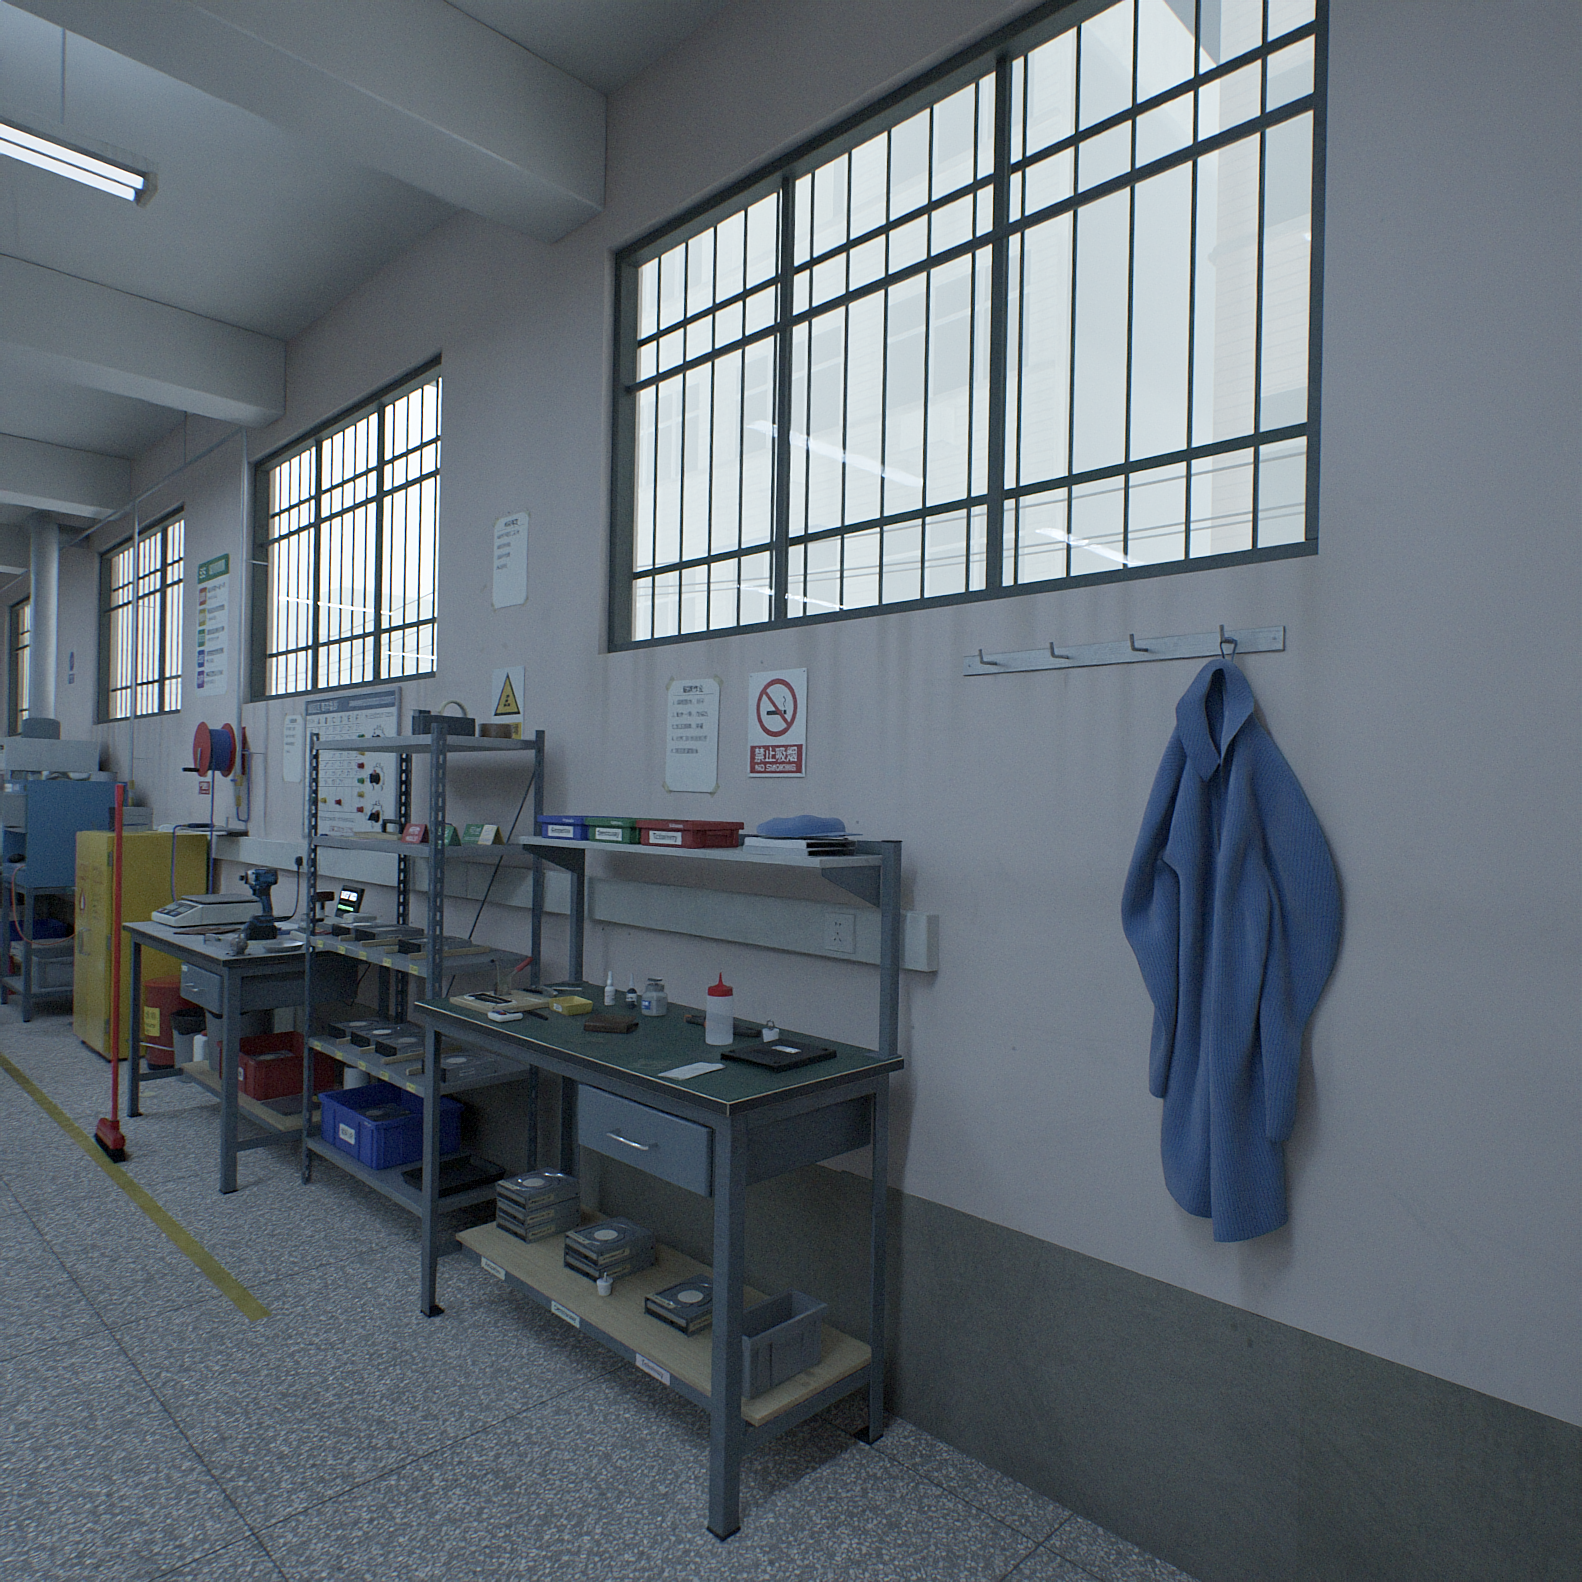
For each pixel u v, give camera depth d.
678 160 2.881
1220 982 1.713
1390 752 1.637
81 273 4.260
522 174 2.940
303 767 4.627
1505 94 1.542
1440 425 1.595
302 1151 3.584
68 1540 1.870
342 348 4.431
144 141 3.379
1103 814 1.975
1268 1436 1.748
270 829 4.940
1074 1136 2.009
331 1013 4.414
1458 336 1.580
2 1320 2.631
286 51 2.473
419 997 3.878
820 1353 2.168
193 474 5.811
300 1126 3.648
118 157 2.753
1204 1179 1.759
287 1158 3.822
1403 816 1.624
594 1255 2.490
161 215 3.816
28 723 6.870
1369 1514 1.641
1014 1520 1.969
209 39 2.432
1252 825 1.720
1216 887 1.779
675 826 2.402
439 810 2.963
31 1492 1.995
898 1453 2.164
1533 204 1.516
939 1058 2.232
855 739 2.407
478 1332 2.617
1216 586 1.831
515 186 2.998
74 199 3.722
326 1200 3.439
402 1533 1.904
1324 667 1.706
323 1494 2.005
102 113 3.243
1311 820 1.677
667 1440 2.193
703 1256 2.746
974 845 2.176
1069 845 2.024
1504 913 1.531
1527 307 1.520
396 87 2.660
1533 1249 1.501
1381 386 1.653
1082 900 2.003
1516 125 1.532
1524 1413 1.503
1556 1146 1.484
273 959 3.550
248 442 5.209
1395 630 1.635
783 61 2.599
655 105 2.955
